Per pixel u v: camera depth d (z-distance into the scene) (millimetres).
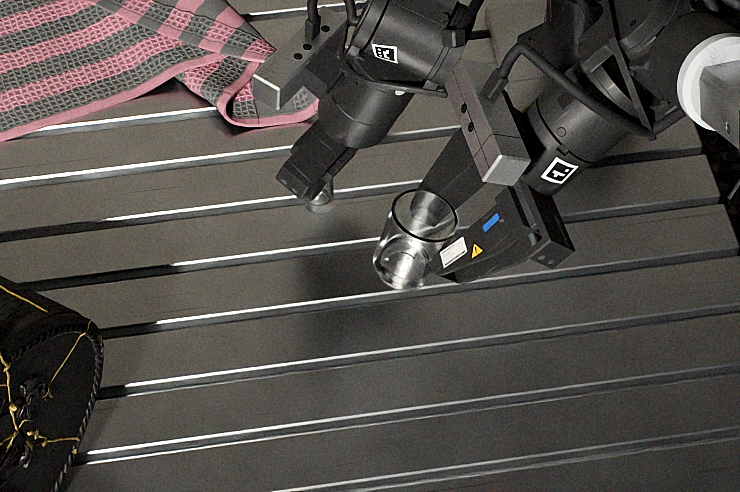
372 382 1215
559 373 1219
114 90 1392
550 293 1264
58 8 1452
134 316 1252
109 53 1417
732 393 1208
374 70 1114
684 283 1269
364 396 1208
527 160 1010
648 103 1038
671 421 1193
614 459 1174
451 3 1066
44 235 1313
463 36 1058
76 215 1313
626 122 1015
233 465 1173
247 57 1385
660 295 1262
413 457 1176
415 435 1187
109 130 1368
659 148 1353
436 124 1371
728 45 926
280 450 1180
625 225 1304
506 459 1175
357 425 1206
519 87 1378
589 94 1003
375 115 1146
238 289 1268
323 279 1273
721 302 1258
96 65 1410
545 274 1279
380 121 1155
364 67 1112
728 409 1199
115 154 1352
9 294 1049
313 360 1228
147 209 1316
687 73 931
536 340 1252
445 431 1189
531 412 1198
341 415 1198
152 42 1413
